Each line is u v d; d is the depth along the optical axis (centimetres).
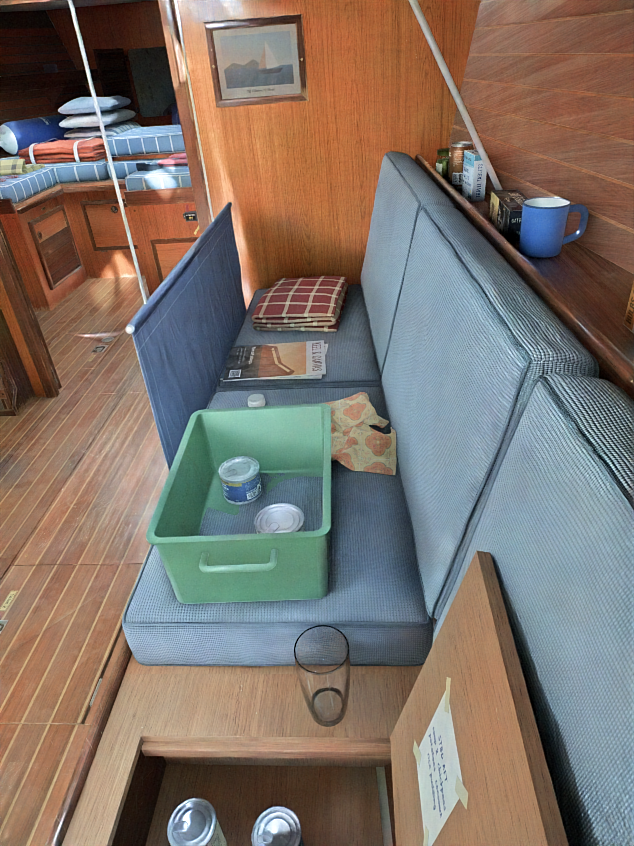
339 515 103.5
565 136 116.3
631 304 77.5
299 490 110.3
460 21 165.0
